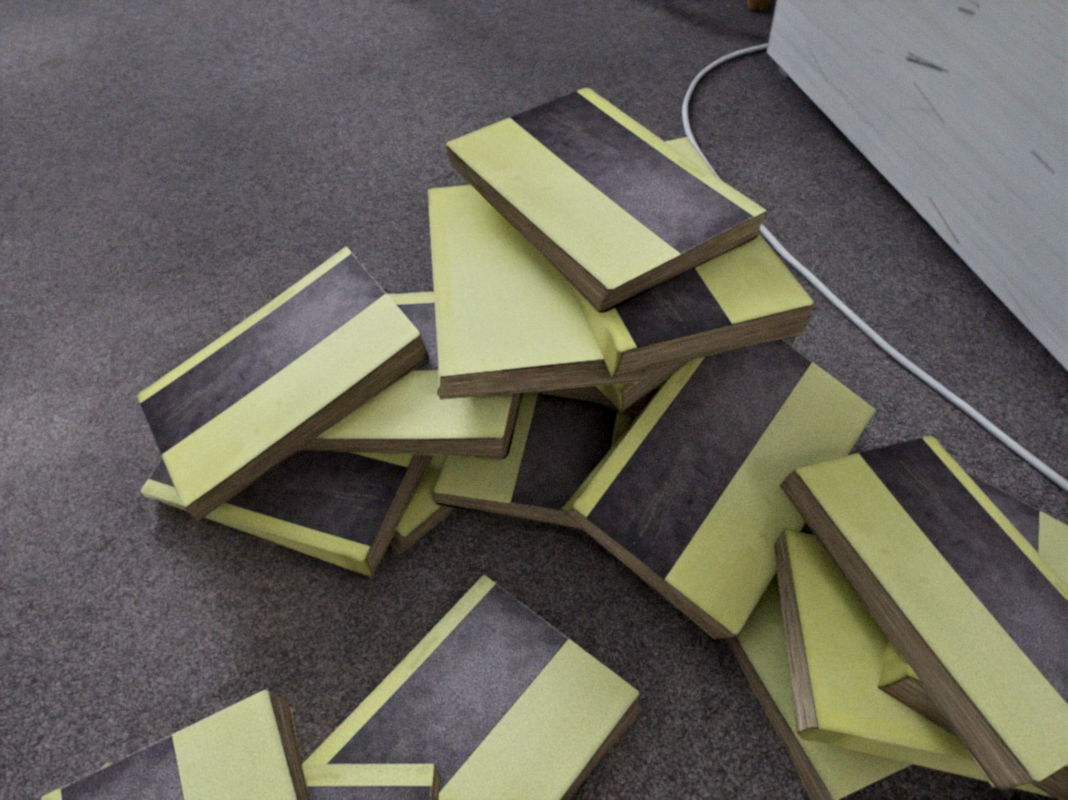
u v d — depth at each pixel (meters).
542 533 0.505
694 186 0.464
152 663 0.455
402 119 0.826
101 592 0.485
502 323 0.446
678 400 0.464
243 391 0.491
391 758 0.402
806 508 0.410
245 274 0.673
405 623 0.468
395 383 0.481
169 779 0.367
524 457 0.500
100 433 0.565
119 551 0.503
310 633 0.465
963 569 0.396
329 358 0.485
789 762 0.413
